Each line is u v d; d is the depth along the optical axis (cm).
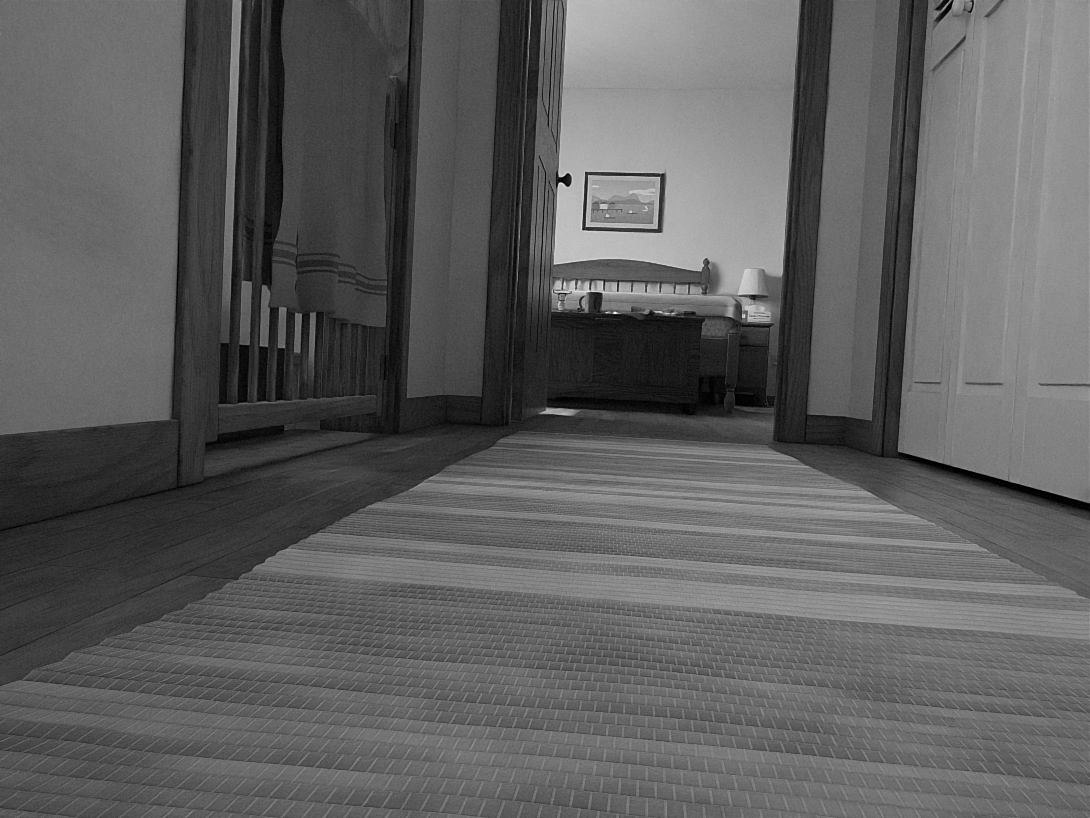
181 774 31.1
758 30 527.6
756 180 635.7
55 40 77.5
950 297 174.8
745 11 501.6
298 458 138.7
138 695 37.8
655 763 33.9
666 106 641.7
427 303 225.3
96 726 34.6
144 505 88.6
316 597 55.4
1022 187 145.0
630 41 554.9
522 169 252.4
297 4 129.3
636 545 78.1
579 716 38.2
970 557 80.3
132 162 90.4
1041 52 140.7
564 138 651.6
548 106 288.4
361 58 159.5
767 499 114.1
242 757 32.6
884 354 204.3
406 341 200.5
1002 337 150.4
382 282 176.7
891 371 203.4
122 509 85.7
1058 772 35.0
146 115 92.5
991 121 160.2
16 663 42.6
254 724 35.6
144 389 95.0
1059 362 130.1
